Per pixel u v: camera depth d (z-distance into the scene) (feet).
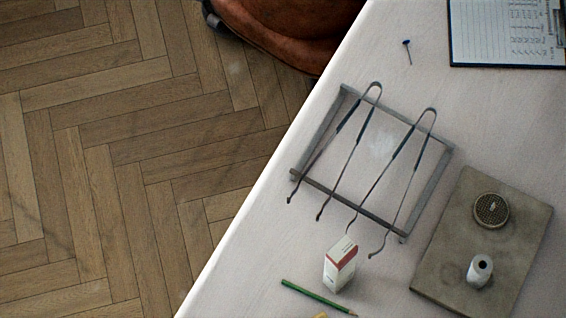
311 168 6.860
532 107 7.046
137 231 10.073
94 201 10.185
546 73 7.145
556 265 6.627
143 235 10.059
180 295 9.839
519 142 6.947
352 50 7.195
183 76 10.709
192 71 10.732
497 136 6.962
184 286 9.872
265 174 6.852
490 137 6.958
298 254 6.637
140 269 9.930
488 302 6.482
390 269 6.606
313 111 7.016
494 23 7.268
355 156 6.896
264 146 10.424
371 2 7.347
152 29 10.913
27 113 10.534
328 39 9.882
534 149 6.929
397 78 7.117
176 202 10.190
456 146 6.931
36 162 10.333
